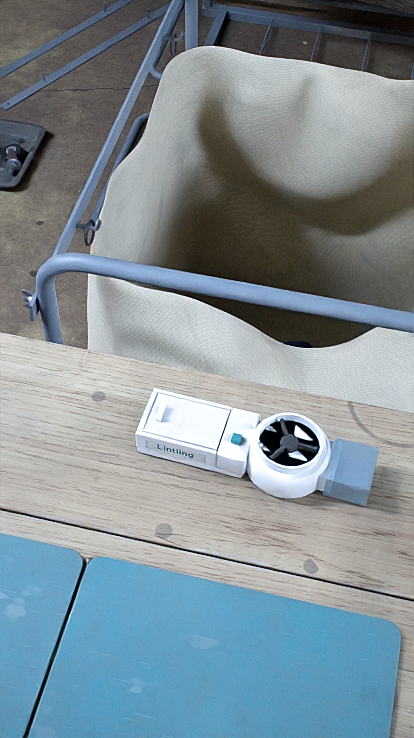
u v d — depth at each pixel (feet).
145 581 2.353
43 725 2.139
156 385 2.735
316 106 4.822
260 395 2.717
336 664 2.231
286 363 3.942
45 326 3.403
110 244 4.128
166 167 4.807
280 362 3.934
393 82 4.444
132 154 4.031
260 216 5.367
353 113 4.648
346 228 5.285
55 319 3.378
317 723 2.148
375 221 5.163
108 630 2.275
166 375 2.757
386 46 8.383
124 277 3.105
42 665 2.222
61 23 8.546
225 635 2.271
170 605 2.315
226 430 2.532
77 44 8.354
